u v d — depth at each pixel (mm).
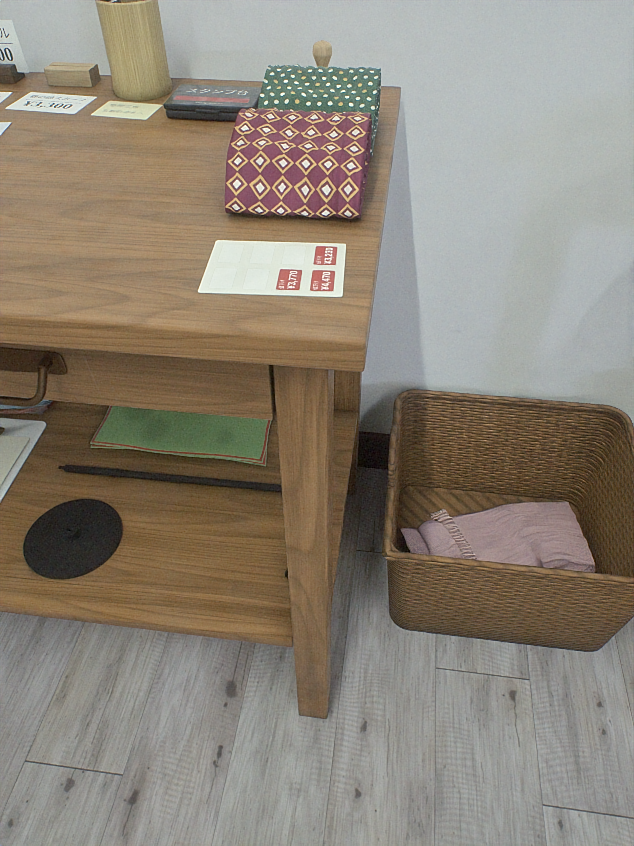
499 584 934
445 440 1226
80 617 861
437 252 1011
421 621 1059
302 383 517
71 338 476
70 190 616
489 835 882
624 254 973
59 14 846
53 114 762
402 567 937
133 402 558
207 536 947
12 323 473
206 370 521
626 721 989
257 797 916
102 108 776
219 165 656
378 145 692
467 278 1035
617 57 798
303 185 561
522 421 1174
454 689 1025
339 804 909
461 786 925
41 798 917
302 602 754
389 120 745
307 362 462
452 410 1179
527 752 958
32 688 1029
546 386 1166
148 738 974
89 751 961
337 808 906
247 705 1008
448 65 828
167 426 1104
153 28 757
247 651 1072
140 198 603
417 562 910
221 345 461
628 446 1088
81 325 466
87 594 879
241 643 1082
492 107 855
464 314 1083
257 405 540
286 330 454
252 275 505
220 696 1019
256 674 1044
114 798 916
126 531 954
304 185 561
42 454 1067
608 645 1077
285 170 558
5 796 919
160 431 1094
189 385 535
